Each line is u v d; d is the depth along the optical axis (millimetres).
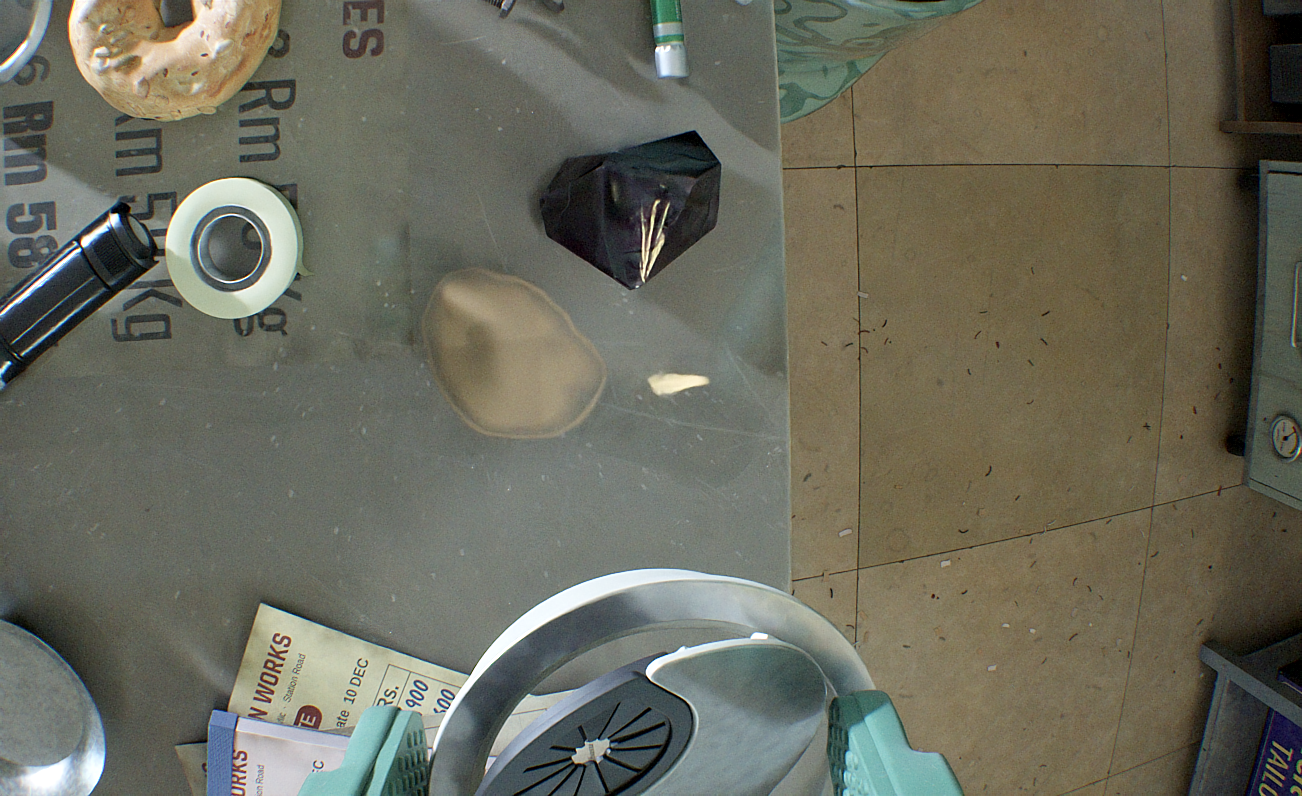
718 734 170
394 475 416
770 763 187
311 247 388
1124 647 1655
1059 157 1405
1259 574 1717
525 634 166
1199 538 1645
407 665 430
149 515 394
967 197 1382
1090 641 1627
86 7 313
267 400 396
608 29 396
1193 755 1794
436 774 167
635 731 161
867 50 872
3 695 385
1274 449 1413
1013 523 1523
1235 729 1672
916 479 1461
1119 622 1636
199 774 417
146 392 383
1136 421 1544
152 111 338
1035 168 1399
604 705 149
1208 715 1774
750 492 455
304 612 419
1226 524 1657
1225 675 1636
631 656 460
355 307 397
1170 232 1484
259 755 408
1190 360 1549
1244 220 1520
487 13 383
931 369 1427
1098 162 1423
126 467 387
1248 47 1364
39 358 368
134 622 401
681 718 161
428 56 382
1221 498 1639
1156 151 1446
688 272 426
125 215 344
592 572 446
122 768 413
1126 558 1605
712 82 411
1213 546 1660
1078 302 1465
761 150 422
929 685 1556
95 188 360
